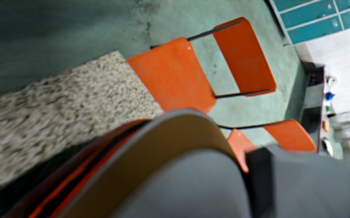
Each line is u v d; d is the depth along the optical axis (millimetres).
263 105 1949
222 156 59
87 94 291
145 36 992
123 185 55
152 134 79
